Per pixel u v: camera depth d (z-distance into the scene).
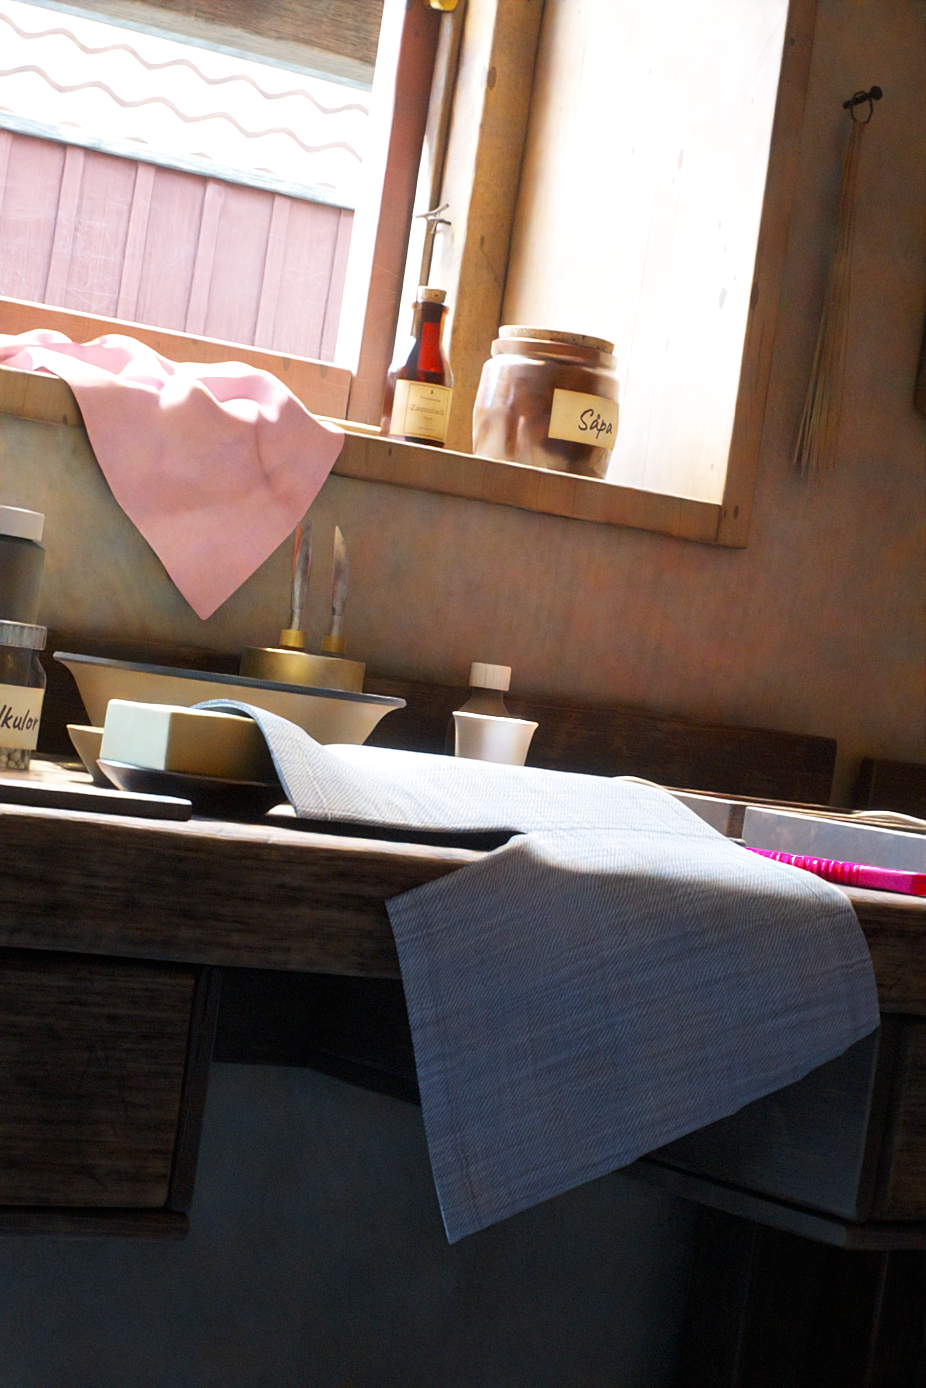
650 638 2.260
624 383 2.390
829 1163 1.624
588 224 2.453
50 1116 1.326
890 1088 1.619
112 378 1.987
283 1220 2.117
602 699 2.239
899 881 1.625
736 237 2.296
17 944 1.303
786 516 2.324
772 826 1.838
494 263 2.529
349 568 2.108
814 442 2.302
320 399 2.528
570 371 2.265
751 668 2.316
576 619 2.220
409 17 2.547
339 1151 2.139
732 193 2.305
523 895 1.432
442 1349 2.202
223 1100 2.083
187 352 2.455
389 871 1.395
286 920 1.365
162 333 2.441
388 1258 2.169
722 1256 2.255
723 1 2.341
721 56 2.335
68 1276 2.025
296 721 1.756
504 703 2.153
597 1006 1.455
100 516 1.998
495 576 2.177
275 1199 2.112
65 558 1.986
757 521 2.309
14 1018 1.313
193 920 1.339
